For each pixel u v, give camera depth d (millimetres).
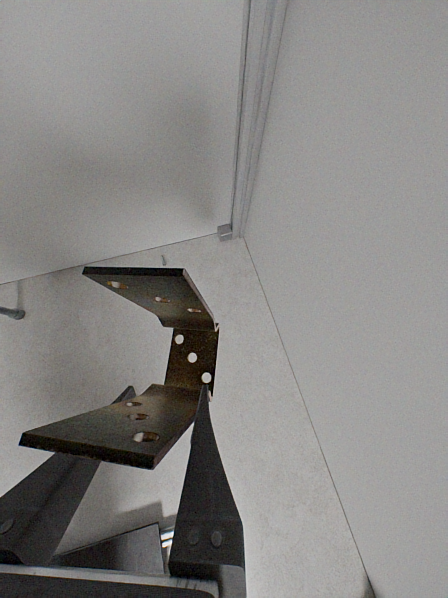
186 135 355
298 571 391
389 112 152
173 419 120
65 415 486
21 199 383
